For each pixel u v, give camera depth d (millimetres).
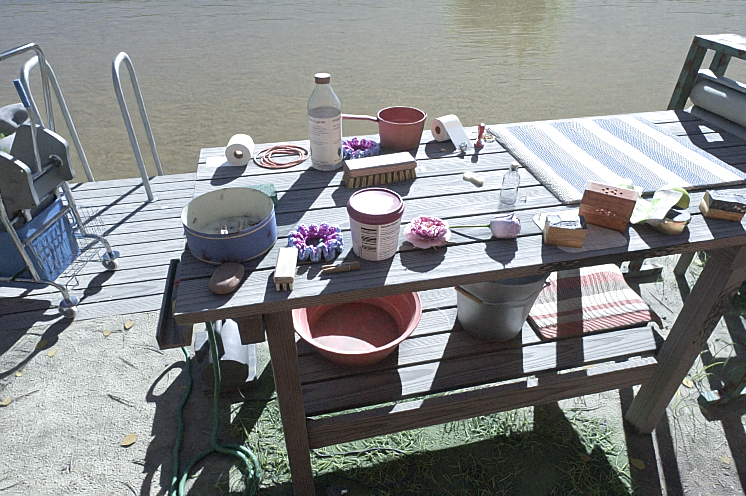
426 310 1565
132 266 2260
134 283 2161
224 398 1668
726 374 1750
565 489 1417
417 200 1165
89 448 1515
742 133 1534
